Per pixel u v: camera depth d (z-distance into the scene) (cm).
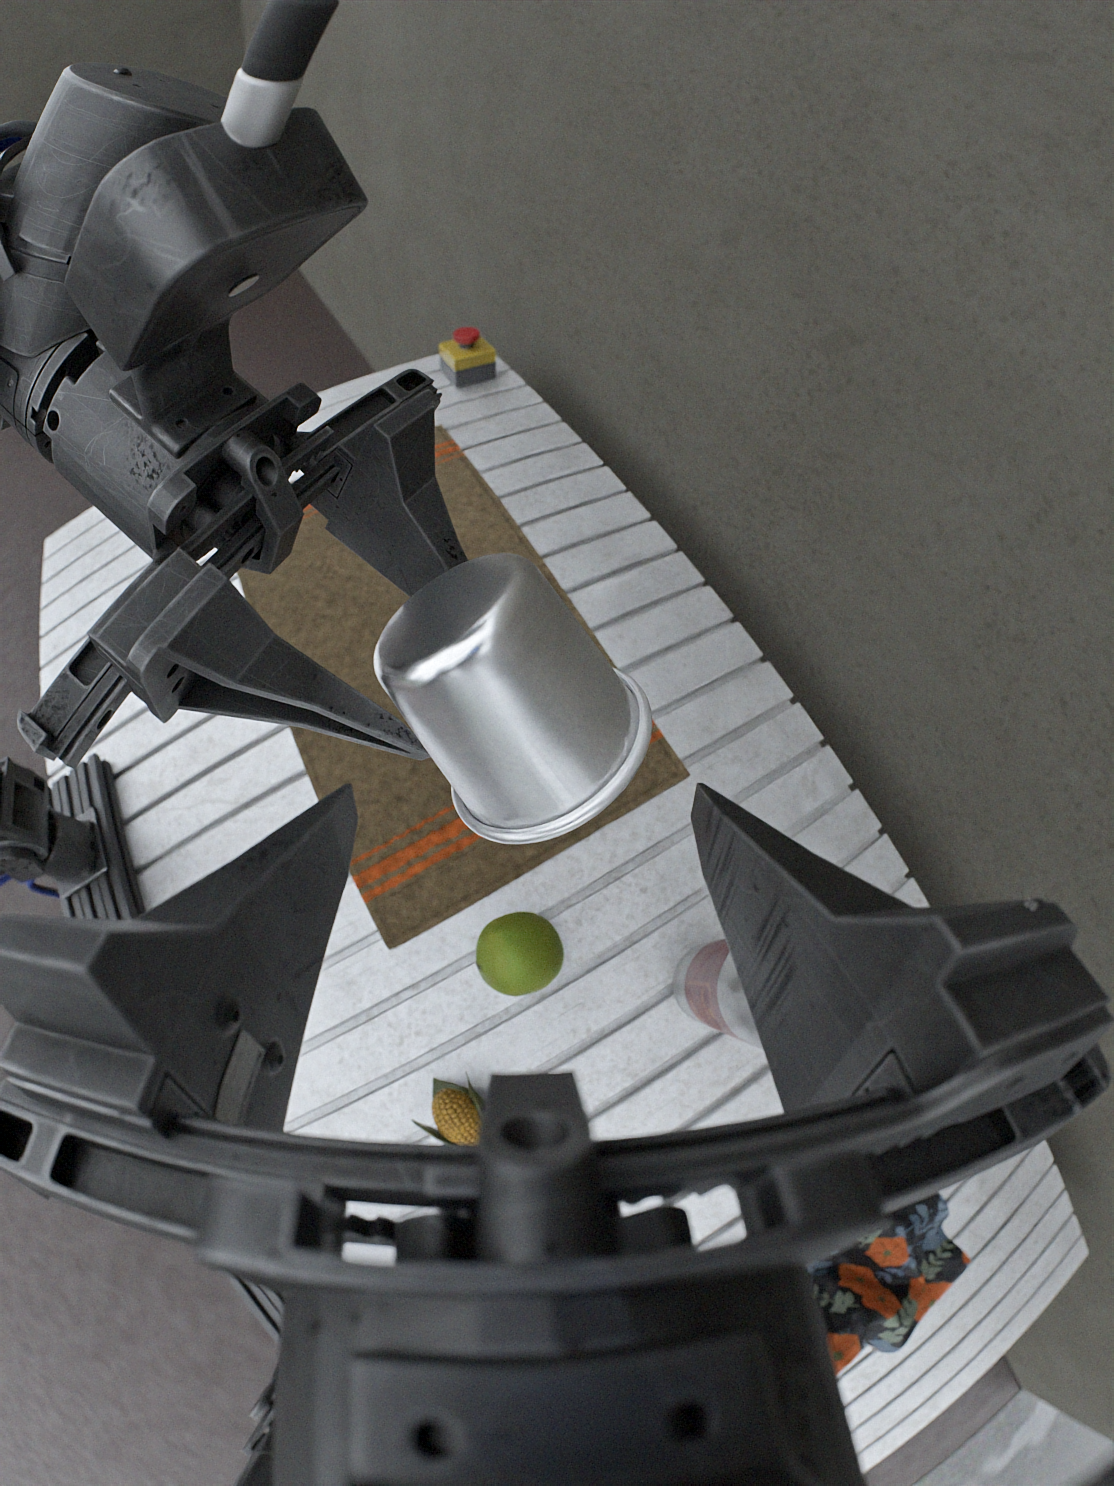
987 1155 5.2
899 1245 35.2
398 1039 41.6
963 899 57.6
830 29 12.9
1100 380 20.5
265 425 10.9
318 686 12.7
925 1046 5.7
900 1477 65.2
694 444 61.1
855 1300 32.8
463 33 31.3
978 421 30.7
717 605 59.8
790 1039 9.1
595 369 67.9
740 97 23.4
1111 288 15.6
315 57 55.9
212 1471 46.1
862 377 37.1
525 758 13.4
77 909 36.9
